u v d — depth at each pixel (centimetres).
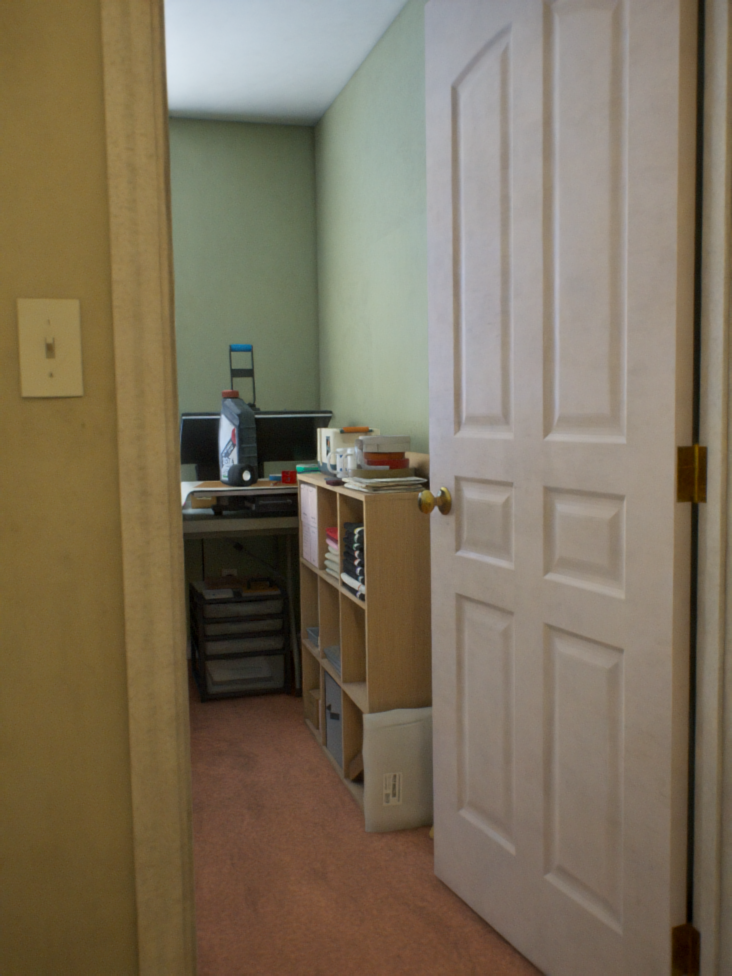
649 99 151.0
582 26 165.5
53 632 114.7
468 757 215.1
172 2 304.6
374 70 344.8
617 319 161.8
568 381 174.3
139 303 113.4
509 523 195.7
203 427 383.2
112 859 118.8
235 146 431.9
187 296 431.4
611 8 158.7
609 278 162.5
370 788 257.4
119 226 111.5
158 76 112.9
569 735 179.7
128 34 110.6
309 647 335.4
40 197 110.4
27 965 117.0
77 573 114.9
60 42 109.7
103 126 111.7
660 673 155.6
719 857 149.2
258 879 234.1
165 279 114.9
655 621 156.1
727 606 145.2
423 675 264.5
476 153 198.8
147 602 116.2
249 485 355.2
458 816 220.3
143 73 111.5
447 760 223.7
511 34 185.9
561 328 175.4
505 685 199.7
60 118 110.3
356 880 232.8
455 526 214.7
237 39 335.9
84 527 114.7
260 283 439.8
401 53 314.4
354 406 390.8
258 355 442.2
